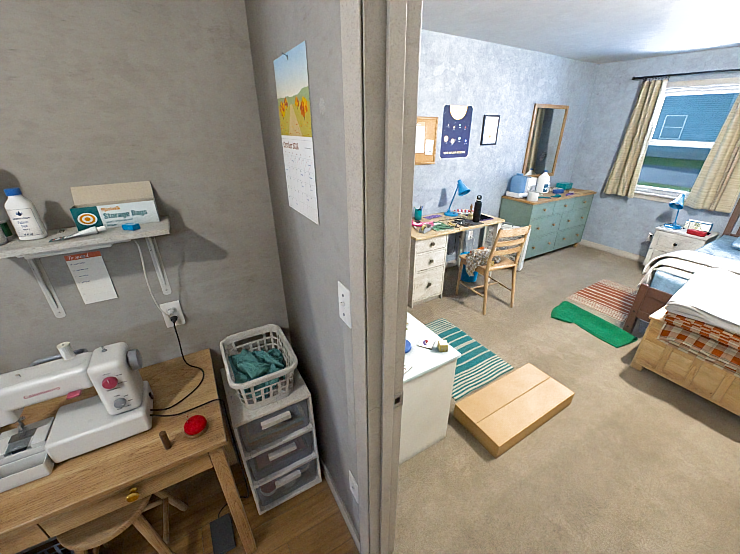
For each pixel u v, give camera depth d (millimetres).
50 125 921
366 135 575
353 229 677
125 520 1043
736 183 3206
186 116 1085
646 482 1585
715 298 1825
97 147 995
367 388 849
